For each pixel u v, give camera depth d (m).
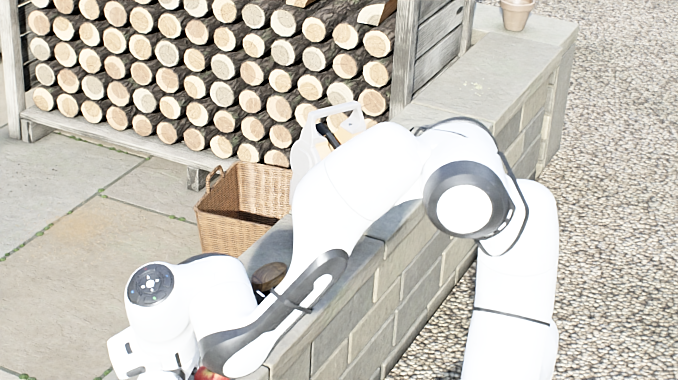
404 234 2.794
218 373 1.640
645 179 4.013
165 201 3.930
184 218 3.832
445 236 3.222
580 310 3.294
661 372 3.057
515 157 3.699
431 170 1.540
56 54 4.110
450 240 3.298
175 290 1.625
